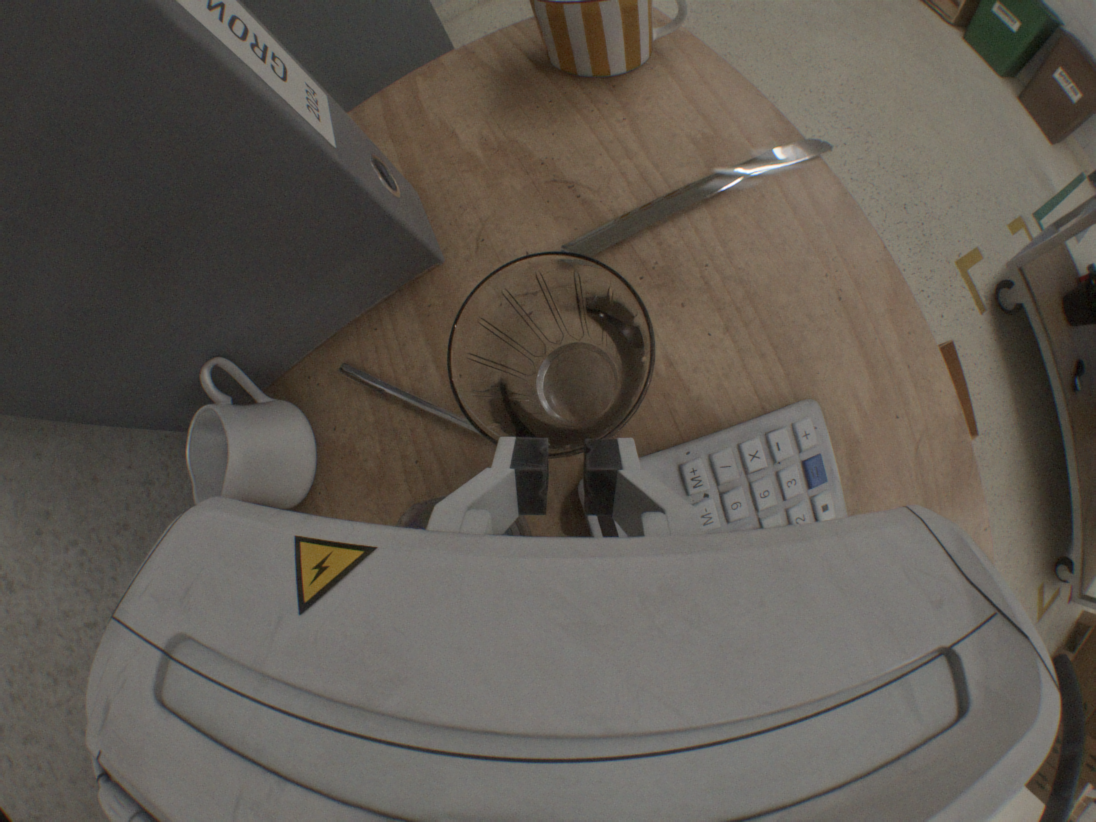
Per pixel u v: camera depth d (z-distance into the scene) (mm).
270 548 62
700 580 60
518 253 243
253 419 200
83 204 62
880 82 876
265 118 97
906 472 179
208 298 157
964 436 169
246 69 77
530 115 256
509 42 275
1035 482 620
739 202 219
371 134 289
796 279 207
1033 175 658
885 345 191
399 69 778
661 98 238
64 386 111
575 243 228
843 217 204
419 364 247
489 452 231
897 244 837
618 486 103
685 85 236
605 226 226
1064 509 544
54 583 87
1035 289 531
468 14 1282
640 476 98
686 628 52
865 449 187
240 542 62
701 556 64
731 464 187
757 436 189
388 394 249
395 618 53
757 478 187
